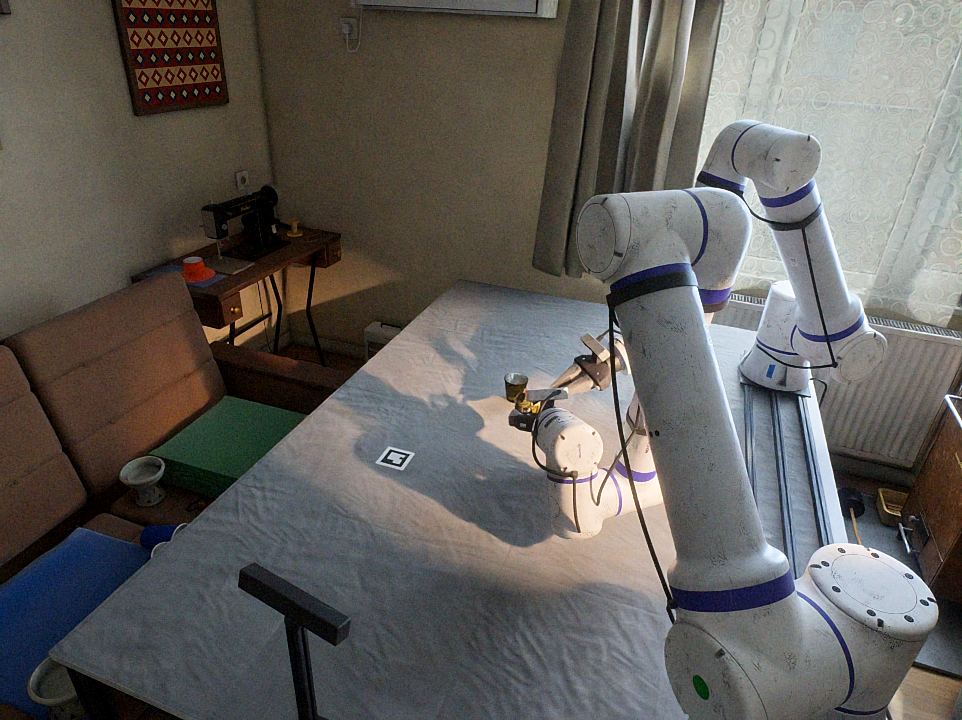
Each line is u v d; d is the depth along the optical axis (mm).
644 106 2213
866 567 887
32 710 1353
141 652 1064
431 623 1139
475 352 2061
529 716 995
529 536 1341
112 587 1645
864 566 889
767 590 776
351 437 1623
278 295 3305
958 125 2140
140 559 1729
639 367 869
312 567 1241
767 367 1882
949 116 2136
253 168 3130
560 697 1026
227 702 994
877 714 886
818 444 1692
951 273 2263
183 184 2733
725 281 966
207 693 1006
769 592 777
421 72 2765
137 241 2570
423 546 1303
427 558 1274
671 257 857
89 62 2221
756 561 793
